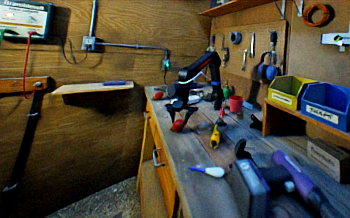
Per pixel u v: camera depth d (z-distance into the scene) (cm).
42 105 111.1
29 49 107.4
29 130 107.2
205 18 186.3
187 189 45.2
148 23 148.9
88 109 124.3
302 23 88.4
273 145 69.4
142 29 145.9
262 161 58.8
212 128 79.1
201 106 107.0
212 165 54.6
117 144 135.9
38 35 104.0
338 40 70.9
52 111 113.7
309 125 79.6
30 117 106.9
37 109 110.0
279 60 96.3
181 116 90.3
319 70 78.2
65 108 117.2
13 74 104.4
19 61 105.5
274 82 78.1
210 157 58.9
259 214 38.3
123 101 137.7
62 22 115.5
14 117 105.3
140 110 145.7
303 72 84.9
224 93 128.7
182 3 169.0
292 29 93.4
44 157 112.9
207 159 57.3
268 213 39.8
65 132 117.7
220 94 101.5
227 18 156.7
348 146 66.2
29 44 99.9
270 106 77.9
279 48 97.2
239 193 41.8
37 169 111.6
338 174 53.5
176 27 165.3
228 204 42.1
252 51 114.7
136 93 143.6
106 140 131.4
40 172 112.4
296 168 49.2
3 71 102.5
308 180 45.4
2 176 104.8
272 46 102.0
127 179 141.0
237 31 136.4
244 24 132.6
